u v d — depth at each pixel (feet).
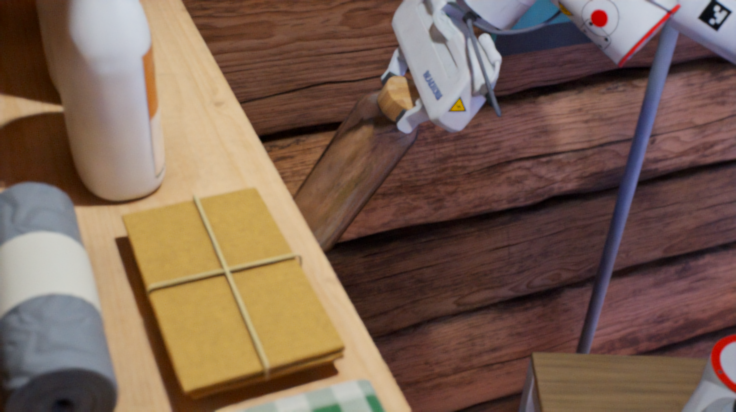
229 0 3.430
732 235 5.639
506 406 5.758
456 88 2.885
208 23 3.457
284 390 1.506
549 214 4.849
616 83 4.512
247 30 3.532
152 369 1.531
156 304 1.575
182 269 1.652
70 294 1.445
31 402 1.326
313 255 1.790
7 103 2.206
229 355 1.485
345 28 3.688
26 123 2.136
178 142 2.098
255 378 1.470
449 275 4.813
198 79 2.340
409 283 4.725
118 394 1.384
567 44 3.997
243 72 3.634
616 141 4.723
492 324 5.222
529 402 4.616
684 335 6.083
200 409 1.466
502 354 5.403
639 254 5.376
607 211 5.038
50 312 1.393
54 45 1.774
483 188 4.533
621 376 4.453
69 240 1.569
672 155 4.941
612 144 4.711
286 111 3.816
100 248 1.780
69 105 1.808
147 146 1.845
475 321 5.167
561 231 4.981
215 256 1.685
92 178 1.871
